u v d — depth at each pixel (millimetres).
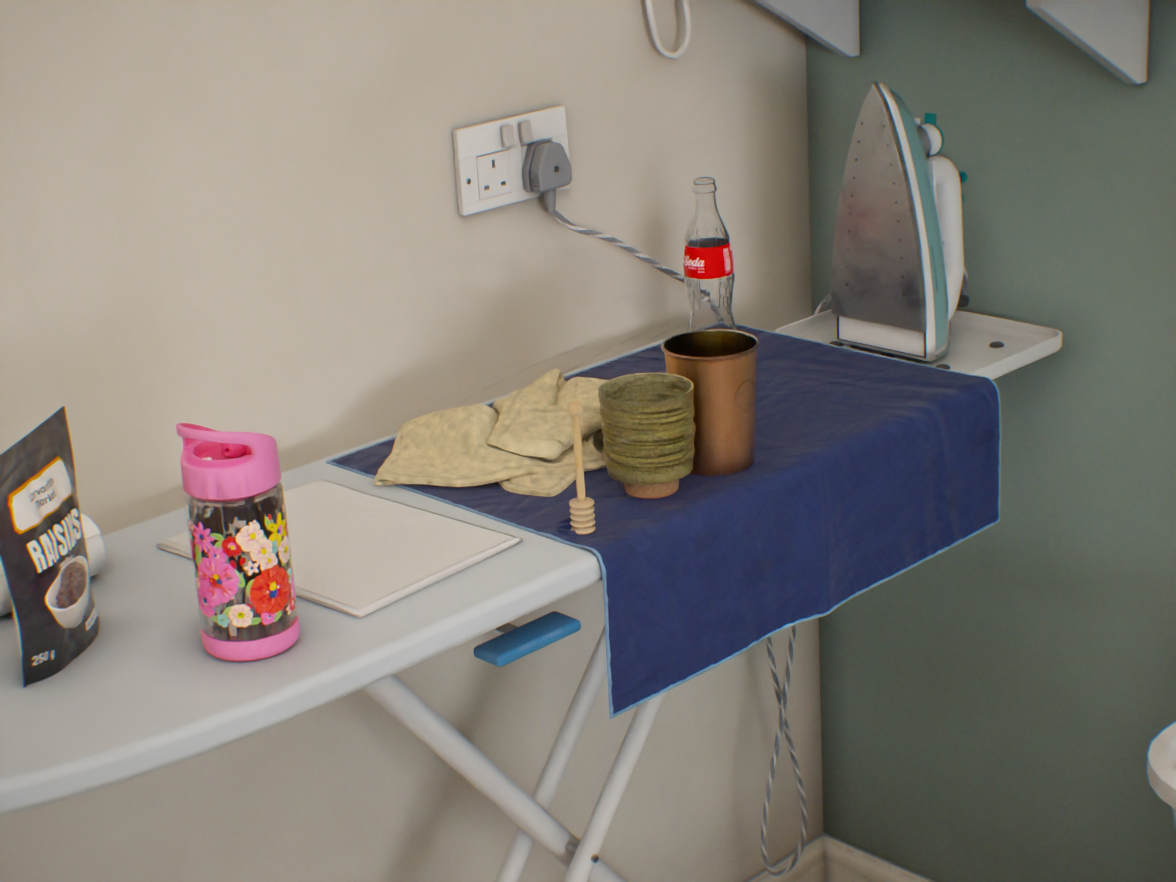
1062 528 2240
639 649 1655
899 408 1887
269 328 1866
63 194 1691
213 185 1792
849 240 2098
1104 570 2215
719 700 2446
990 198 2188
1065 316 2160
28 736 1367
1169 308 2066
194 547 1439
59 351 1718
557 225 2097
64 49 1664
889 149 2028
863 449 1818
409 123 1933
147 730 1365
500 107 2009
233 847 1961
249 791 1961
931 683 2445
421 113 1941
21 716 1396
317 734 2007
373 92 1895
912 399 1910
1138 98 2025
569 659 2244
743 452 1751
